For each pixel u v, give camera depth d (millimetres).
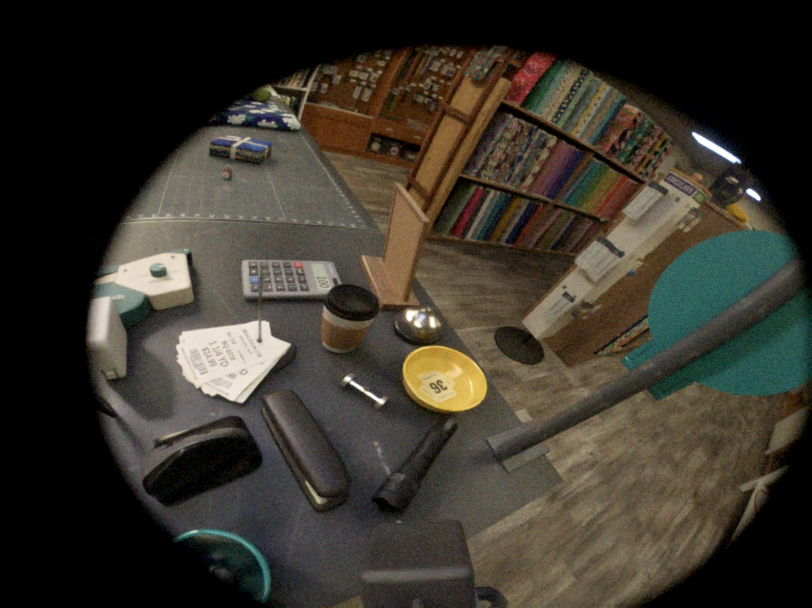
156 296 337
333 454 279
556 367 2184
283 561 241
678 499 1736
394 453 361
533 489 399
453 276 2504
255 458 286
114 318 267
